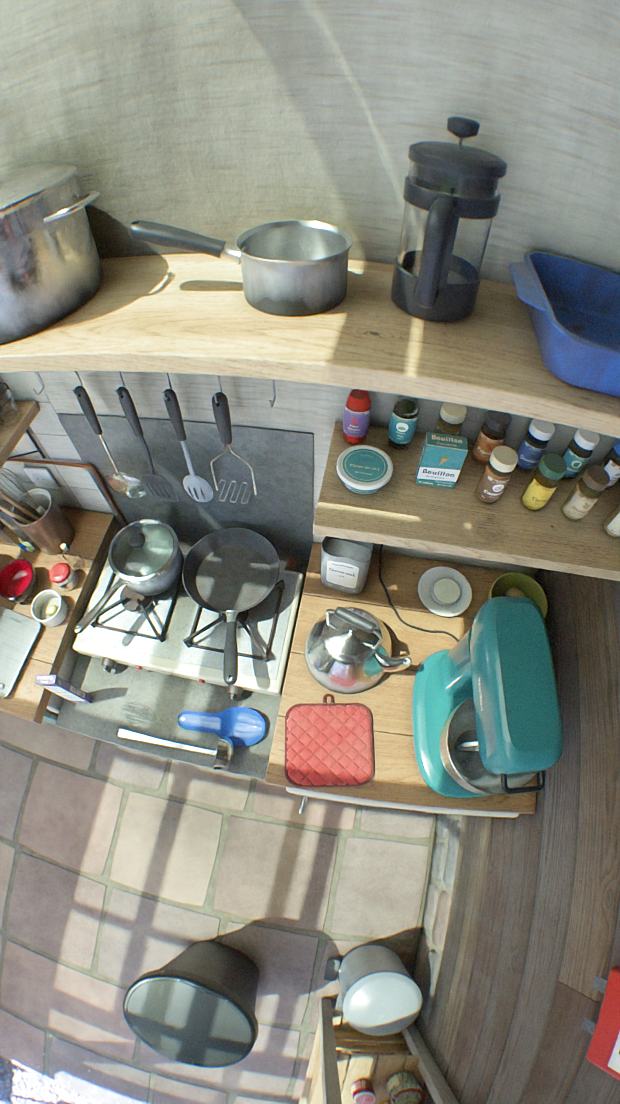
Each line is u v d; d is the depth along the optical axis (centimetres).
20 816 158.4
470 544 70.2
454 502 74.2
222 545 119.2
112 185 47.5
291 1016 123.2
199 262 55.1
